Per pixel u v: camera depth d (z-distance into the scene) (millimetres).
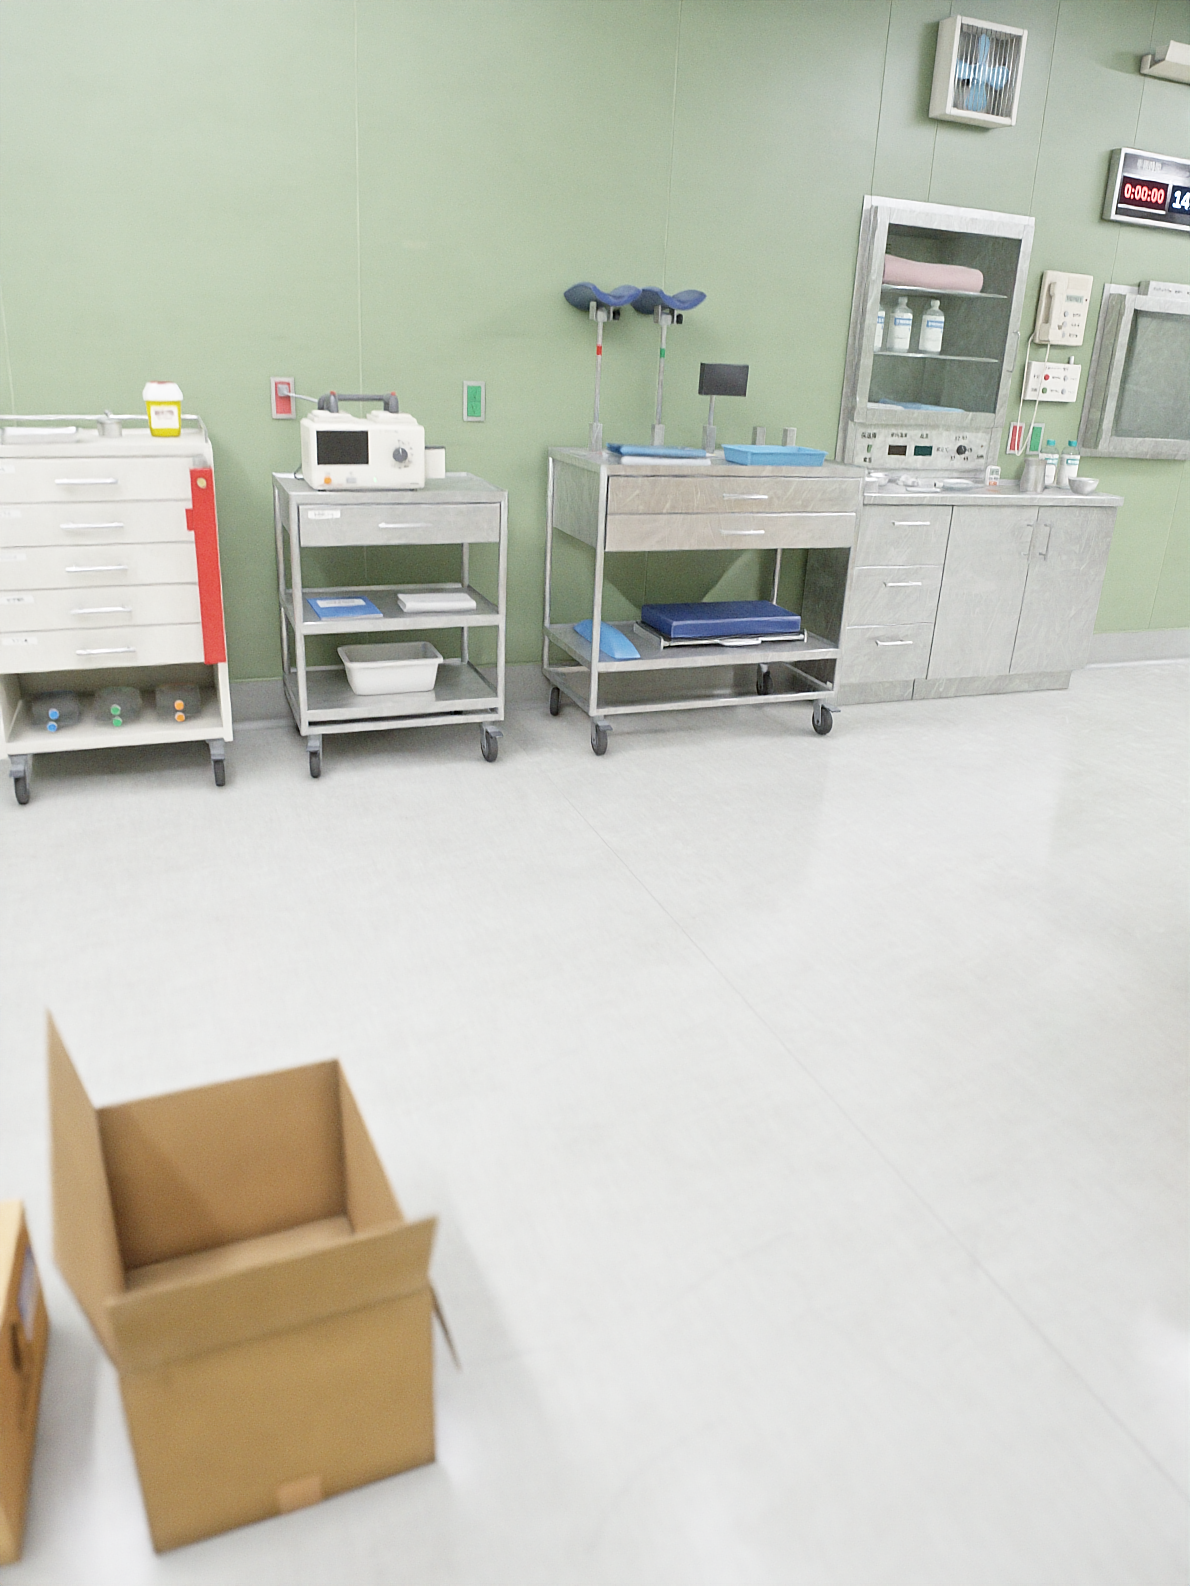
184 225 3080
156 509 2864
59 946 2355
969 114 3670
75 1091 1347
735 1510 1267
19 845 2793
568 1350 1470
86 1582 1144
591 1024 2188
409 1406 1251
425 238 3320
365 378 3411
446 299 3408
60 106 2867
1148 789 3540
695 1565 1204
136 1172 1497
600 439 3588
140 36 2871
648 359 3704
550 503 3705
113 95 2901
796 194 3669
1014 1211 1748
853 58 3562
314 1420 1197
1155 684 4730
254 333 3252
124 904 2540
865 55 3572
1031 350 4216
